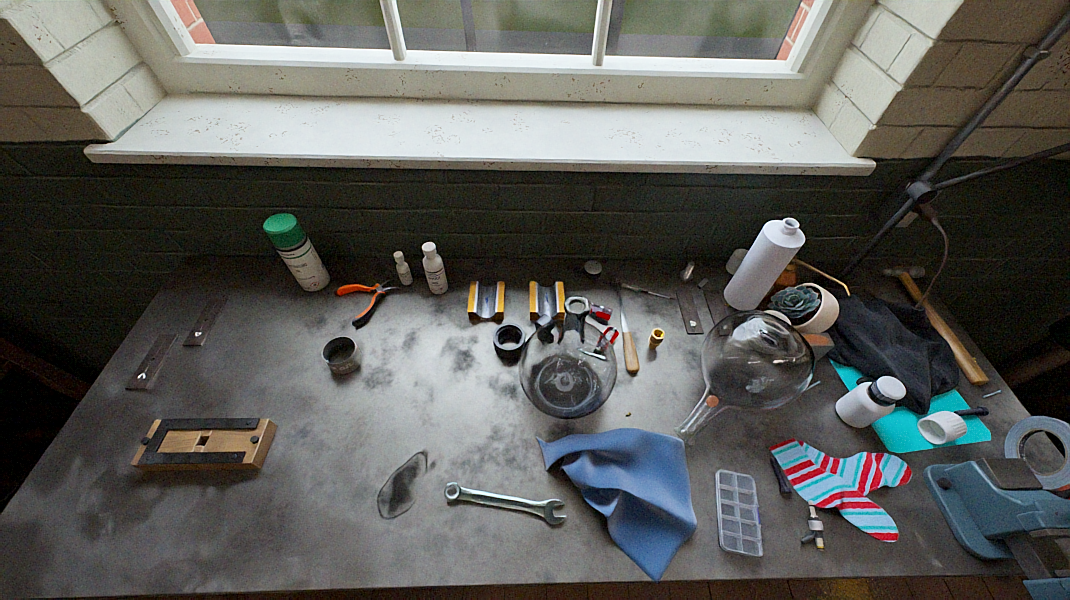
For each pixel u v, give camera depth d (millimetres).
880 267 1097
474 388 845
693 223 1014
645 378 872
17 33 665
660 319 968
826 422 827
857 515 721
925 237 1071
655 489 716
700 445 789
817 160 862
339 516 695
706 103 980
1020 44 709
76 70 749
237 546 665
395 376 856
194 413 794
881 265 1101
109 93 807
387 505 707
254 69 899
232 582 636
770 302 1011
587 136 889
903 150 866
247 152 811
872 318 910
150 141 822
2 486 1387
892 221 859
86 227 983
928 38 716
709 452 782
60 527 673
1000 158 888
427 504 711
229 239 1022
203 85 923
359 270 1028
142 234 1003
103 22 794
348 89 936
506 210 968
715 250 1091
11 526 672
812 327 895
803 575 667
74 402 1722
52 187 893
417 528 688
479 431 791
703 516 714
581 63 934
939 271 869
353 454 757
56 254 1051
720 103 981
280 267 1025
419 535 682
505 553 671
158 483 717
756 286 918
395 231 1013
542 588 1386
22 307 1218
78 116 771
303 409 806
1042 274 1201
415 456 759
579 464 704
